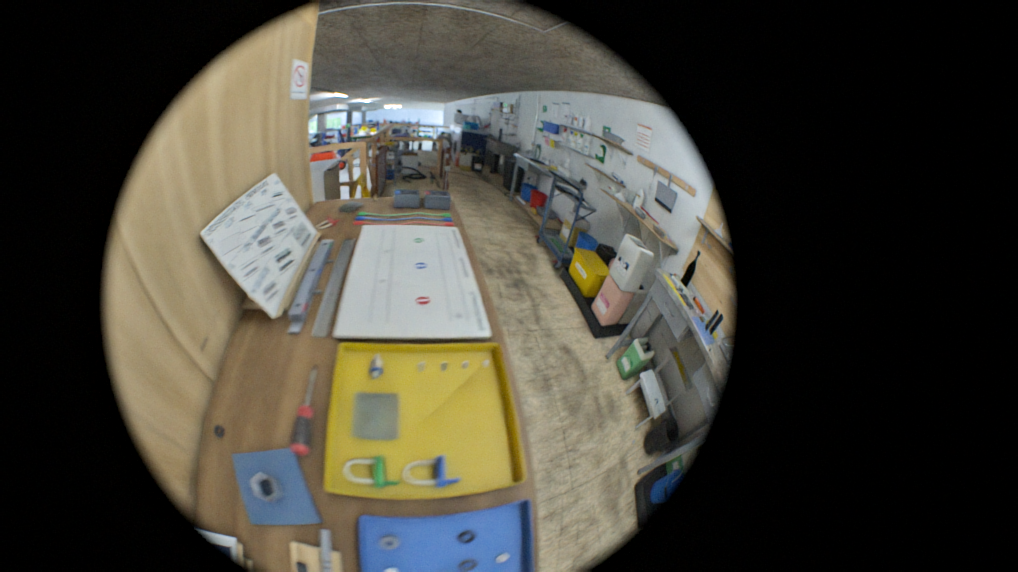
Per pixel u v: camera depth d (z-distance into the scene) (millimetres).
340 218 970
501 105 4003
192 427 276
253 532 175
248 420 361
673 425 714
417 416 420
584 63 733
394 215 991
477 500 299
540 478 924
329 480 302
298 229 733
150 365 192
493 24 657
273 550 159
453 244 807
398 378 477
